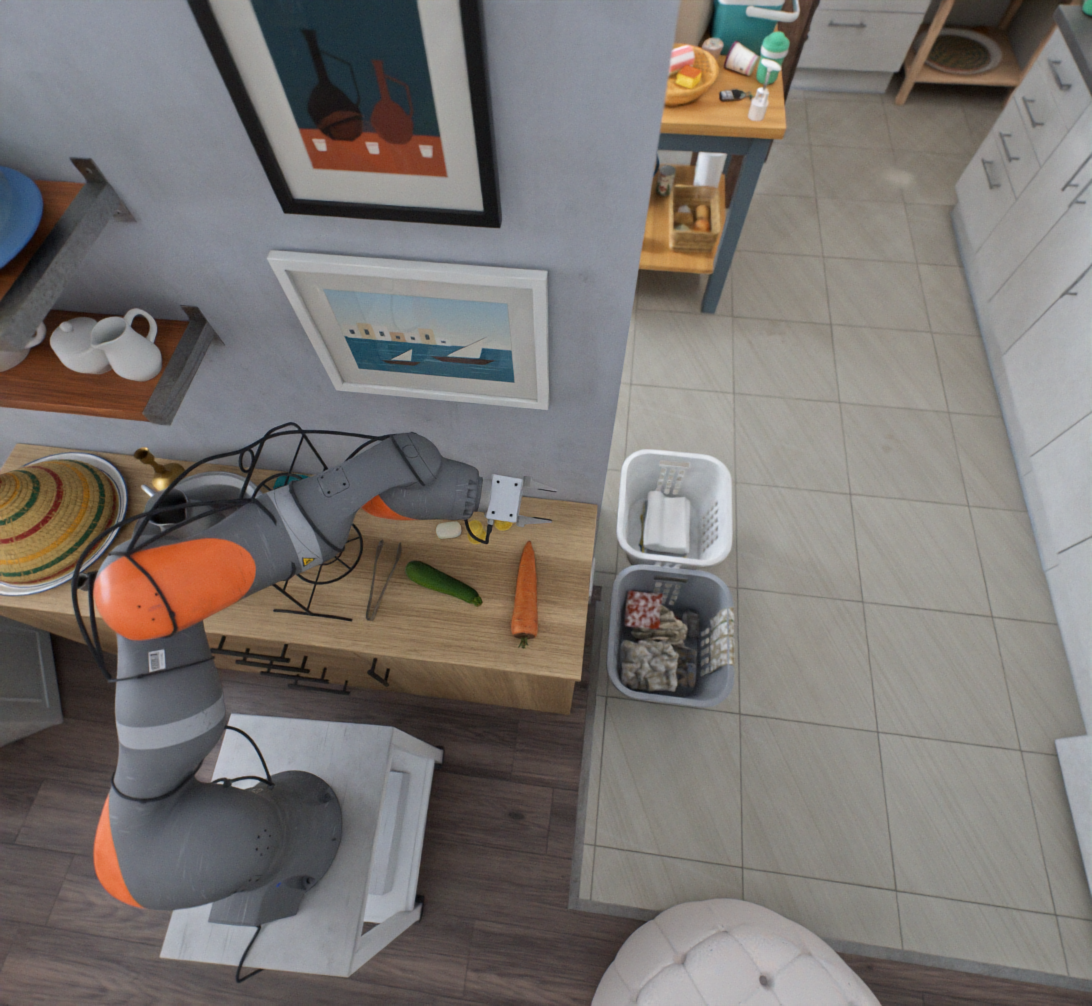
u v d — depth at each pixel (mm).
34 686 2016
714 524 2188
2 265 733
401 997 1717
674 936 1517
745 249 3052
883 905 1789
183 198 852
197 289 1015
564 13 593
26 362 1050
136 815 852
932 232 3077
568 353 1036
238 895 1077
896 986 1702
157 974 1755
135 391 1015
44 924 1817
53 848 1908
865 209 3166
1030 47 3435
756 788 1939
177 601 776
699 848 1866
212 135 759
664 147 2198
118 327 978
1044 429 2232
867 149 3391
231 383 1256
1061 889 1797
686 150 2197
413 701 2086
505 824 1909
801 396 2632
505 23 607
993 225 2663
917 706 2040
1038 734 1991
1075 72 2268
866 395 2626
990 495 2393
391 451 950
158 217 888
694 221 2783
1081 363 2092
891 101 3589
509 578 1439
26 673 2004
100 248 959
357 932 1180
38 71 715
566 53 624
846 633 2158
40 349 1063
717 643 1948
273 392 1265
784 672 2101
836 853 1852
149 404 1000
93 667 2166
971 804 1903
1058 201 2284
